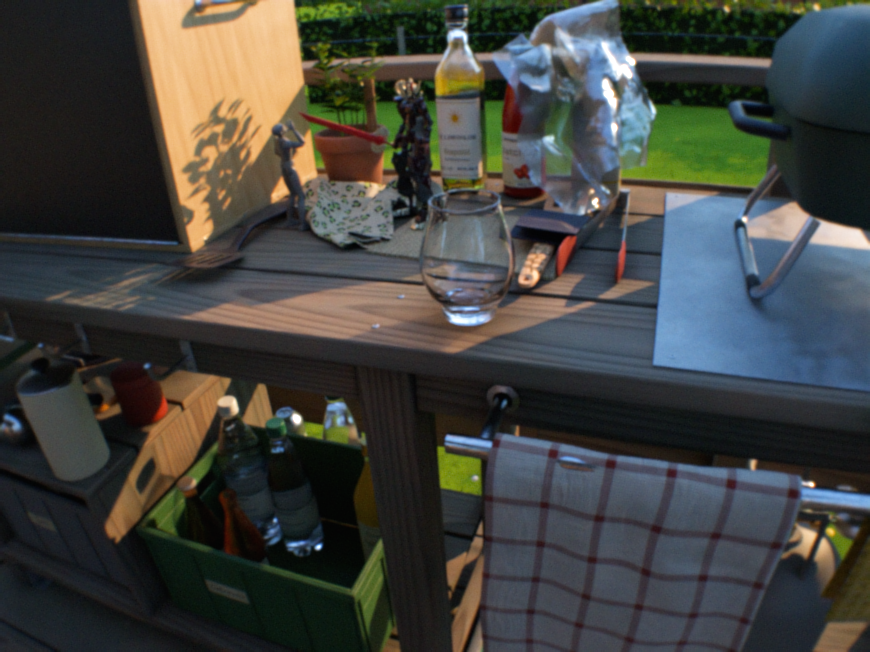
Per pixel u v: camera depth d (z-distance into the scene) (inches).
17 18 28.26
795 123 20.04
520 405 23.35
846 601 18.29
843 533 31.75
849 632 42.84
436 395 24.48
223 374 28.17
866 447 19.27
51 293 28.82
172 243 31.71
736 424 20.64
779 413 18.28
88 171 31.54
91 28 27.14
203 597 41.04
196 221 31.74
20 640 47.30
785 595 31.88
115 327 27.00
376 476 27.48
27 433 40.13
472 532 48.83
